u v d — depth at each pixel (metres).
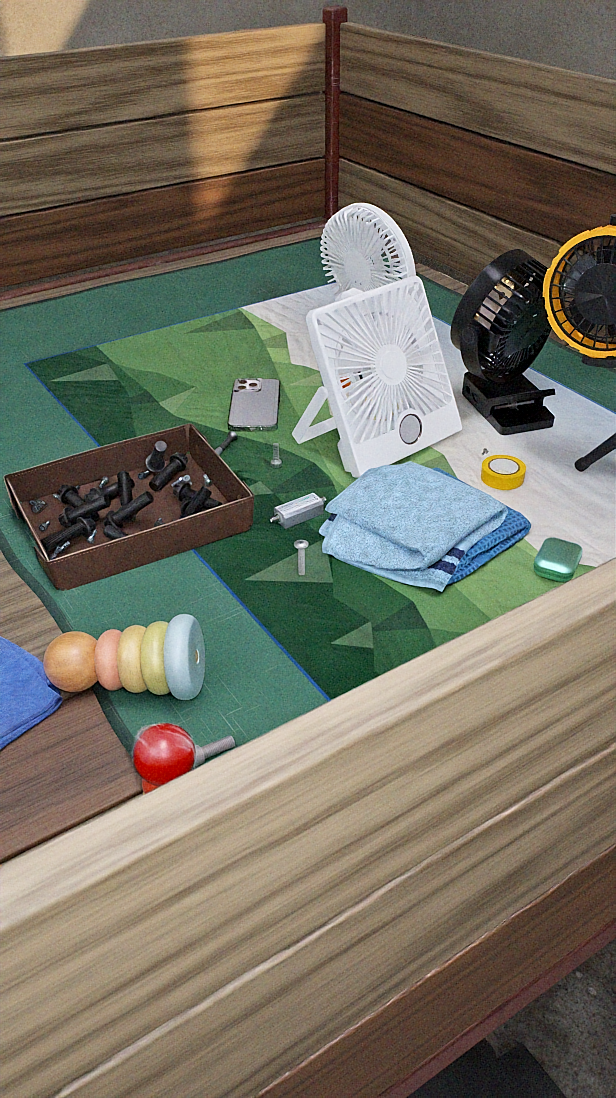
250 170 1.921
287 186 1.973
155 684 0.886
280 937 0.415
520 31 2.843
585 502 1.194
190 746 0.662
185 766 0.656
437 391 1.317
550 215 1.545
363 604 1.037
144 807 0.340
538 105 1.487
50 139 1.653
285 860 0.382
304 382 1.466
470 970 0.585
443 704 0.388
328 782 0.369
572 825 0.552
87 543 1.128
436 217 1.789
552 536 1.136
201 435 1.244
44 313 1.691
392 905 0.466
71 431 1.350
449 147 1.692
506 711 0.425
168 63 1.700
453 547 1.058
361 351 1.211
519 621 0.420
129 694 0.930
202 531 1.111
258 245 1.975
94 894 0.320
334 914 0.434
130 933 0.346
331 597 1.047
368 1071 0.576
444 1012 0.599
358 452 1.218
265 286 1.788
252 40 1.766
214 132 1.819
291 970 0.439
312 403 1.237
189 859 0.342
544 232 1.569
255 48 1.777
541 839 0.535
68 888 0.314
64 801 0.828
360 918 0.452
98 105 1.669
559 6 2.693
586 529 1.147
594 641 0.438
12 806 0.824
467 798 0.450
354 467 1.227
